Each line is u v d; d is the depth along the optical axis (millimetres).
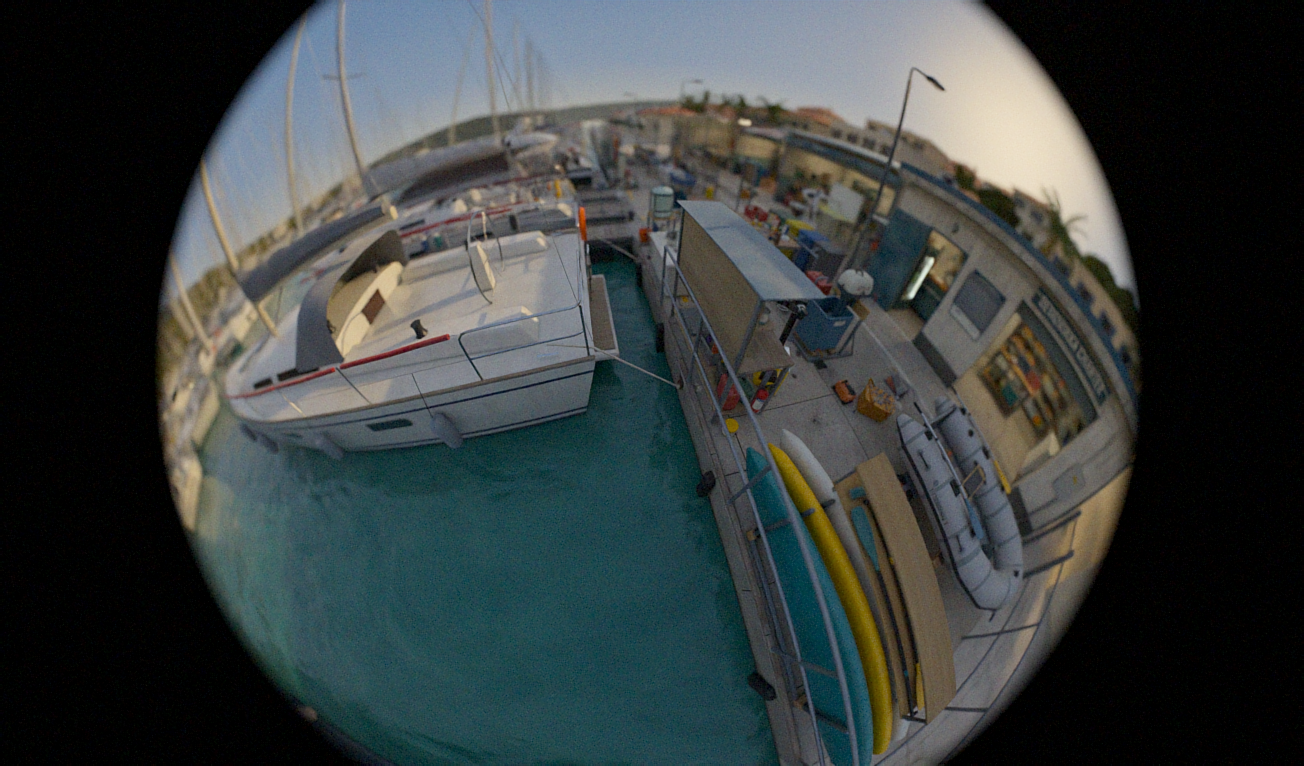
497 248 3864
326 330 1882
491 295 3304
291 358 1933
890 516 1082
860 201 5485
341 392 2156
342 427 2139
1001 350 2785
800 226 4572
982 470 1541
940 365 3331
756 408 2510
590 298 4240
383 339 2452
